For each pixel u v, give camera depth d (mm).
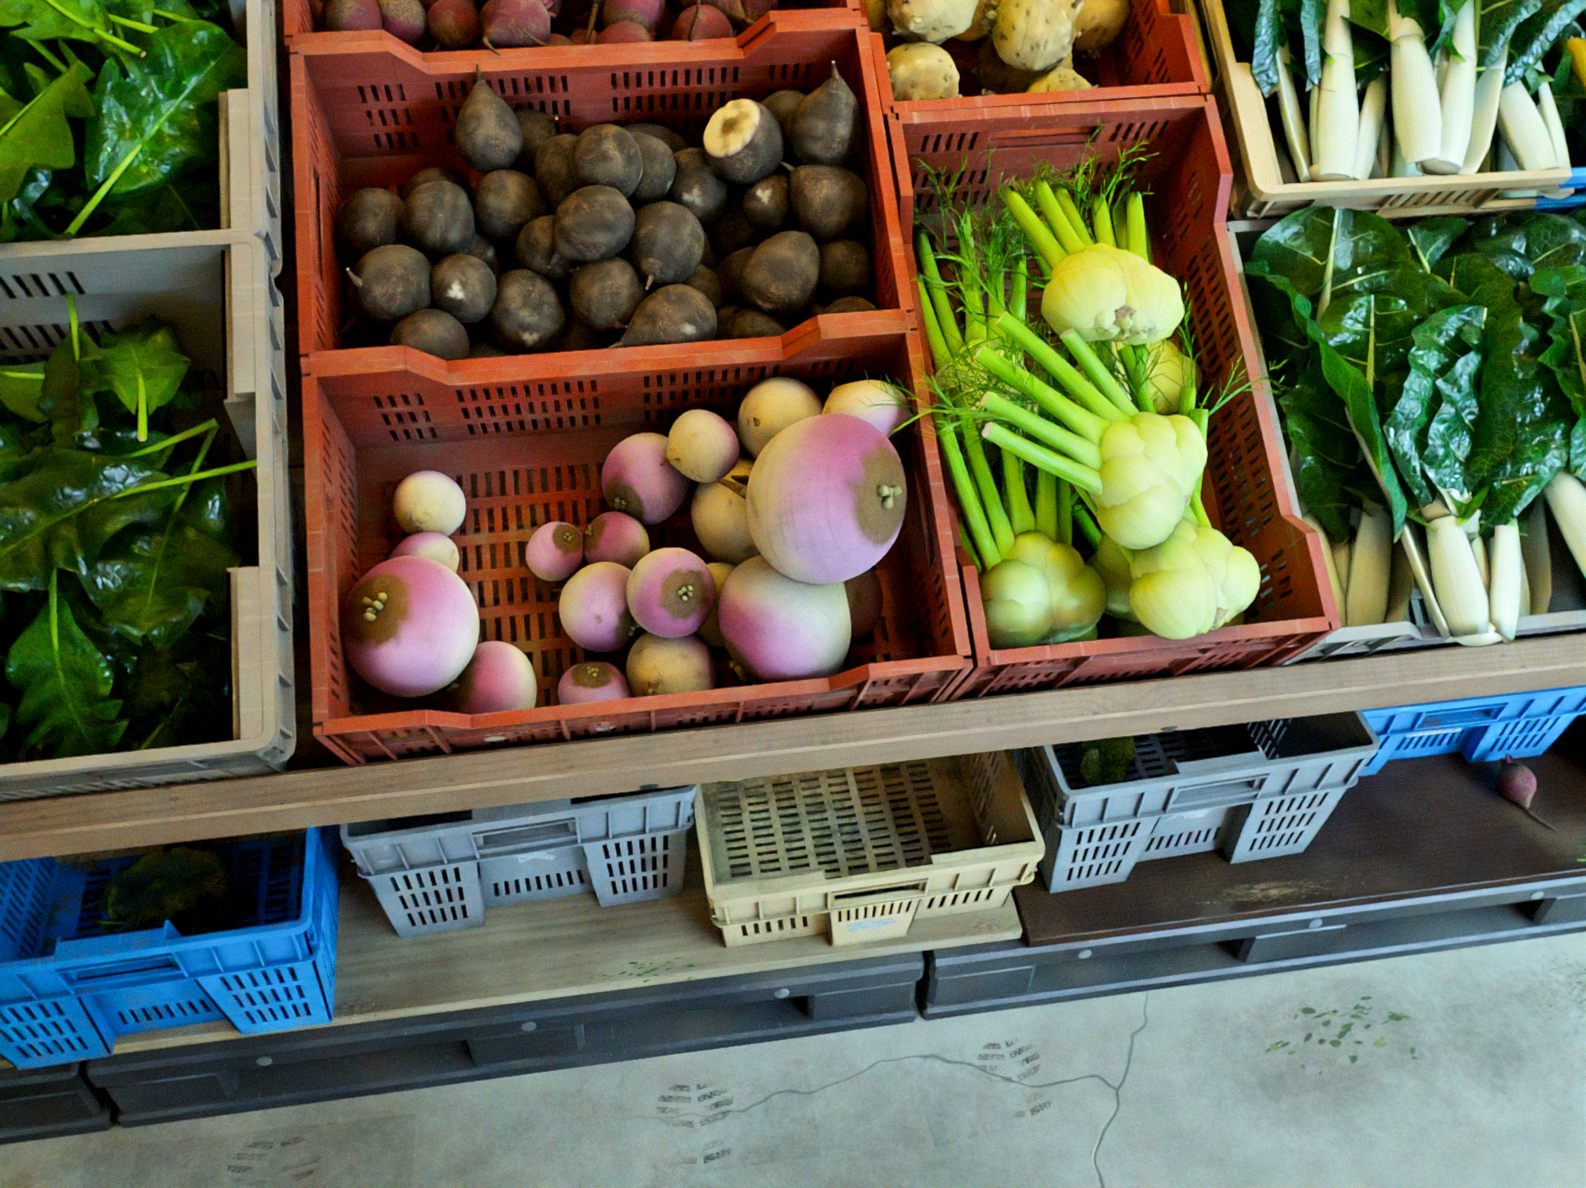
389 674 1132
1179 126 1320
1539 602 1326
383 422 1242
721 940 1787
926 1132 1786
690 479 1311
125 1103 1736
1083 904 1833
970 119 1265
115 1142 1759
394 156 1379
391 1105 1799
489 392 1228
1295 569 1205
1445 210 1353
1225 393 1308
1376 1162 1769
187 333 1195
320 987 1631
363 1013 1708
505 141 1269
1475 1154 1778
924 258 1380
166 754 979
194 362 1237
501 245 1319
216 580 1069
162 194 1178
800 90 1361
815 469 1087
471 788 1188
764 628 1136
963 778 1956
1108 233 1182
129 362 1114
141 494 1051
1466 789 1976
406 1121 1785
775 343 1223
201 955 1533
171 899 1726
